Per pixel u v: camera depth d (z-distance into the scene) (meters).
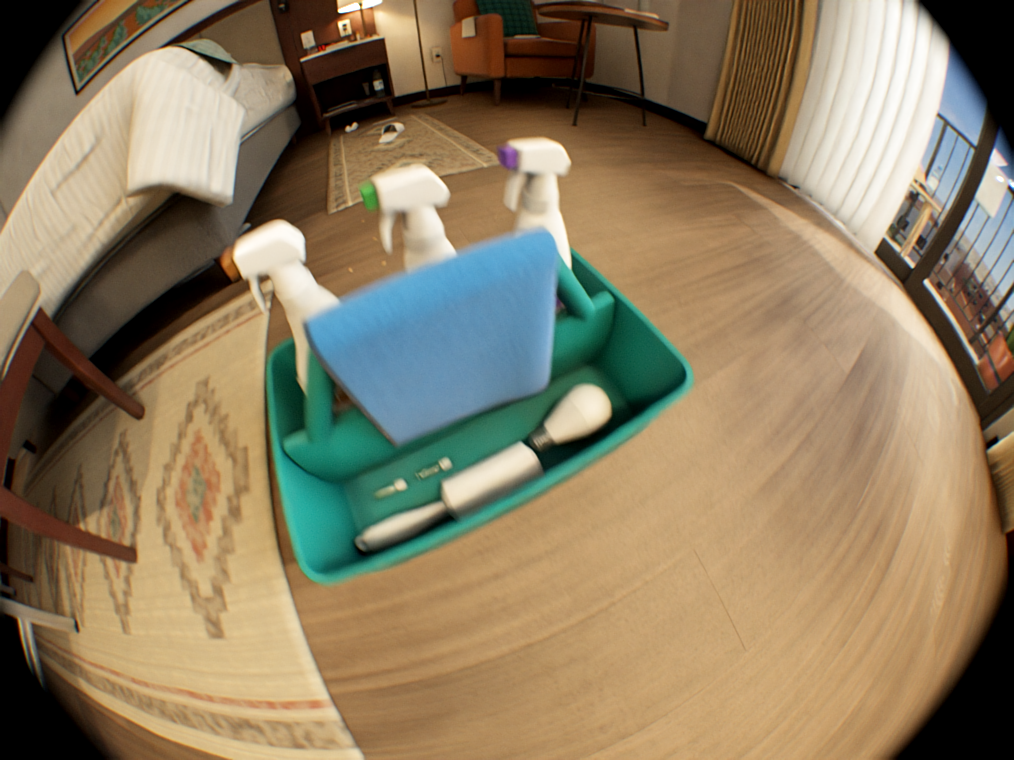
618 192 0.745
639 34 1.150
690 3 0.714
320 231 0.712
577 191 0.743
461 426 0.387
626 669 0.225
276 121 0.907
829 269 0.594
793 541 0.270
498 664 0.242
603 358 0.418
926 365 0.378
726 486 0.331
